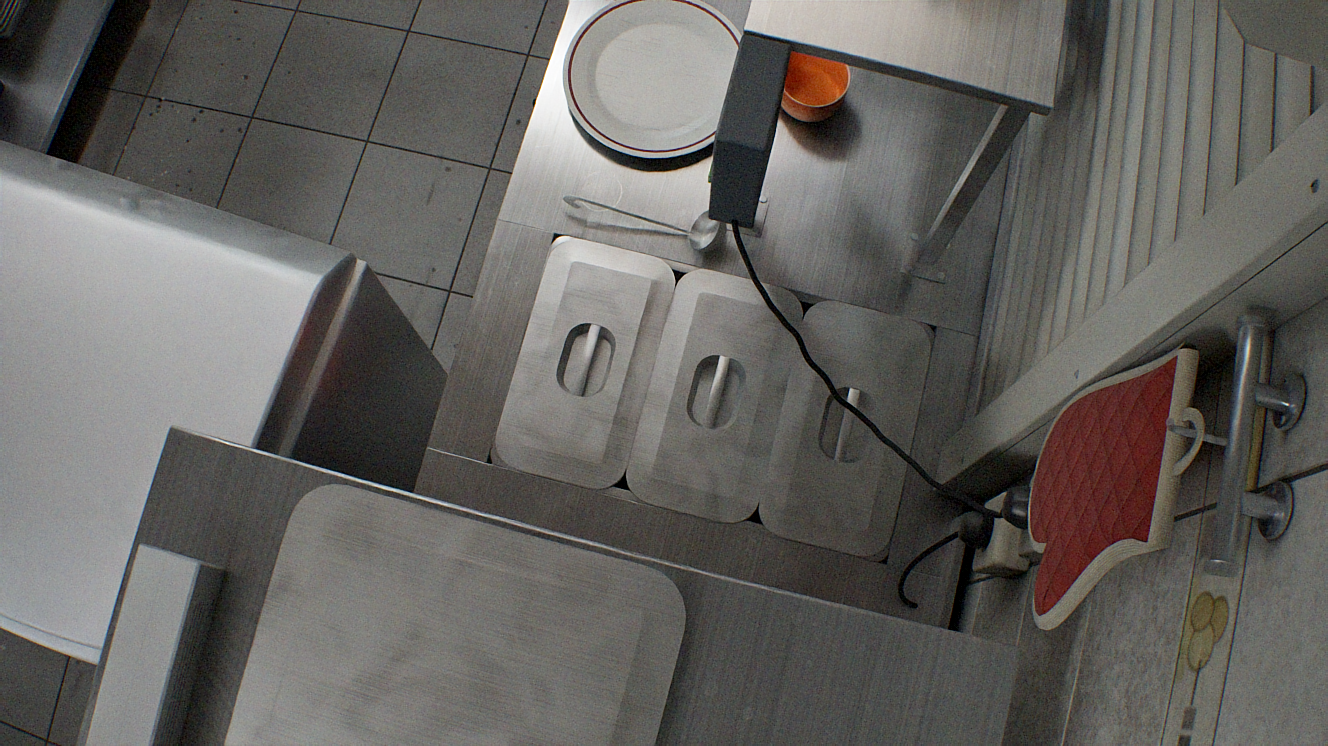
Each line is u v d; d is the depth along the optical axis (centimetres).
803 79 160.0
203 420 143.3
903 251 155.1
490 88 261.6
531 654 86.1
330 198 255.6
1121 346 83.7
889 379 150.0
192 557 90.3
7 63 242.3
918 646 87.9
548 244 156.1
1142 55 101.7
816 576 144.7
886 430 148.3
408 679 85.7
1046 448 95.0
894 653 87.8
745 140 105.0
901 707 86.8
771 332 151.8
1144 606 82.1
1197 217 79.5
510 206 157.5
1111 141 106.9
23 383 144.9
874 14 108.2
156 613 83.7
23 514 140.5
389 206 254.8
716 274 154.0
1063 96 132.3
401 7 267.5
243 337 146.0
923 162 158.3
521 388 150.6
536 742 84.5
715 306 152.7
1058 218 122.5
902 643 88.0
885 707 86.8
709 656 88.0
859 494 146.4
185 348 145.7
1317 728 52.9
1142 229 91.9
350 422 171.6
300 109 261.3
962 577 145.2
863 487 146.6
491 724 84.8
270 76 263.7
